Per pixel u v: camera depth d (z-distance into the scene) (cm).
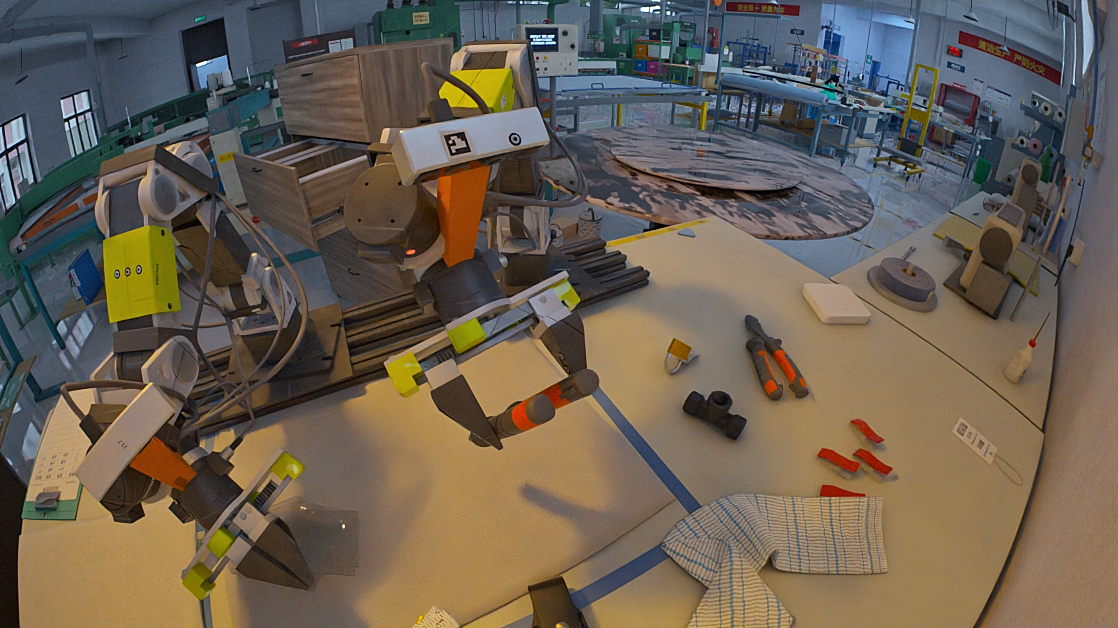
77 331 177.5
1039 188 168.7
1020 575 22.5
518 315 31.8
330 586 32.2
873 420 48.9
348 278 187.2
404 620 30.5
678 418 51.8
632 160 156.0
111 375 23.0
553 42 218.0
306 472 43.2
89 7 295.3
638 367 59.9
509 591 33.7
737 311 71.1
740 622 29.6
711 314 70.5
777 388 52.8
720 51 479.8
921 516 35.5
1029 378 52.8
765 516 39.0
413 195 24.3
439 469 45.2
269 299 47.3
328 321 61.3
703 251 89.8
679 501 41.8
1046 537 22.1
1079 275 65.0
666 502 41.7
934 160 614.5
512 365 60.1
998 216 66.2
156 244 25.4
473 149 21.4
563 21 1258.8
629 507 41.4
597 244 85.7
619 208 123.4
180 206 28.5
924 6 664.3
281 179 114.6
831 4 1026.7
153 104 761.8
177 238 34.2
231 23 783.6
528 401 25.4
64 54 373.7
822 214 124.6
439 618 30.8
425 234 26.8
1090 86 78.0
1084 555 10.9
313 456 45.2
